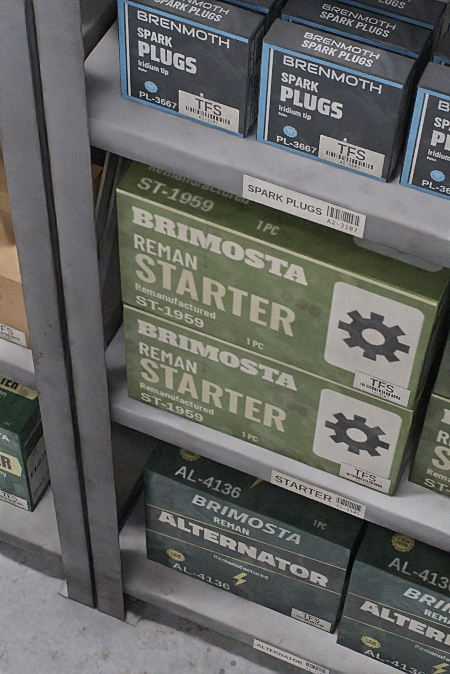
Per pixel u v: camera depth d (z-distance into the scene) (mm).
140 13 899
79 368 1211
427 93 853
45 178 1024
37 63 939
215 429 1227
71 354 1199
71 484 1391
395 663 1466
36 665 1572
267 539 1394
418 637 1399
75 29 889
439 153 887
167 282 1089
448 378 1068
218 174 944
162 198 1020
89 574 1544
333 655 1484
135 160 970
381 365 1050
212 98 930
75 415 1291
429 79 855
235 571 1479
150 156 960
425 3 900
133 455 1632
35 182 1032
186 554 1497
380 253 993
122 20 911
